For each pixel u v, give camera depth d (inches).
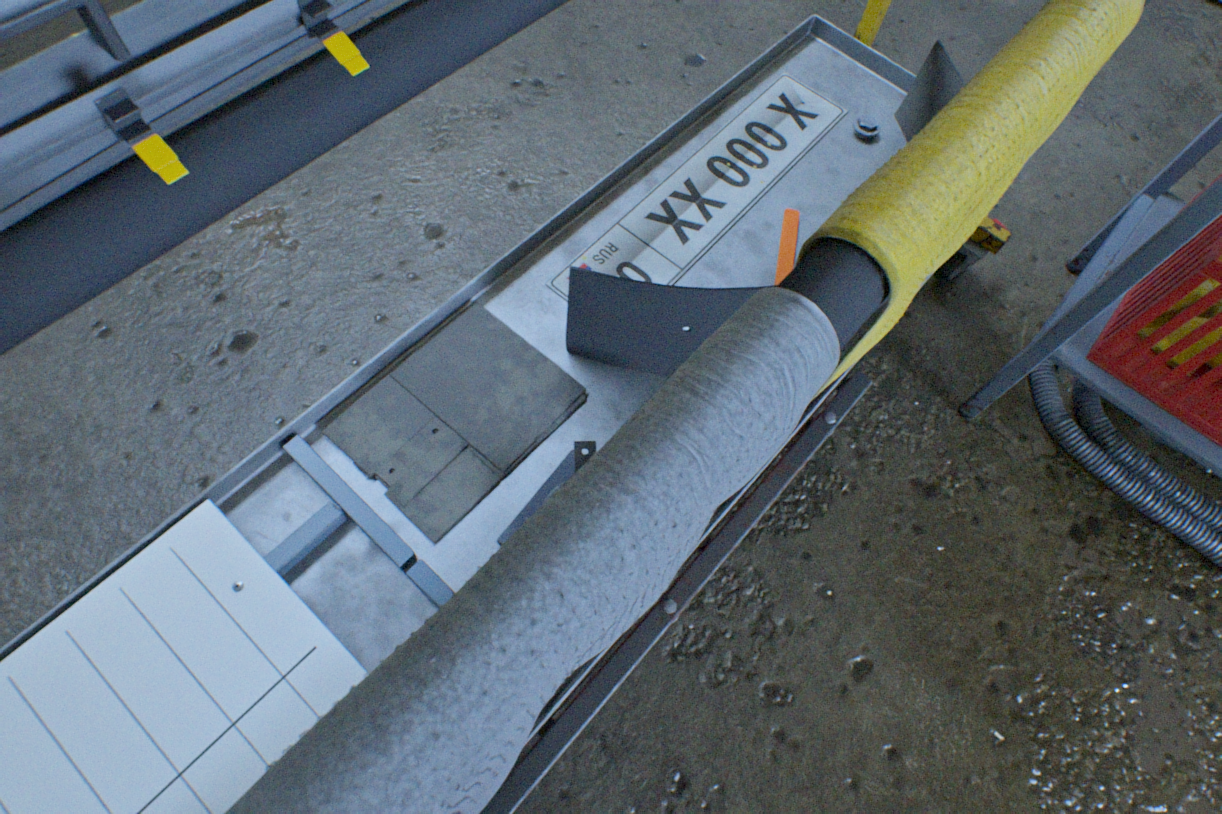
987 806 37.17
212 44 16.39
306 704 25.08
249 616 26.20
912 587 42.03
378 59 19.07
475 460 30.53
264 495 29.39
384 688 12.15
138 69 15.87
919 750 38.10
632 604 14.88
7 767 23.57
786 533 42.86
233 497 29.25
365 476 30.10
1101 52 21.96
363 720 11.83
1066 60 20.89
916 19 65.63
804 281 16.87
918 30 64.94
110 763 23.84
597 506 13.62
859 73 43.91
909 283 18.01
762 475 44.37
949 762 37.95
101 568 38.81
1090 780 38.15
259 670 25.44
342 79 18.63
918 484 44.96
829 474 44.77
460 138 54.63
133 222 16.44
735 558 41.93
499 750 13.20
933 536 43.52
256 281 47.61
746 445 14.98
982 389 44.70
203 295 46.81
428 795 11.64
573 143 55.35
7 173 14.48
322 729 12.05
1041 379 47.68
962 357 49.49
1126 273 33.99
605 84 58.53
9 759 23.67
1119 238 44.90
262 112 17.75
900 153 19.27
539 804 35.58
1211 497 46.26
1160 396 38.50
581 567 13.10
